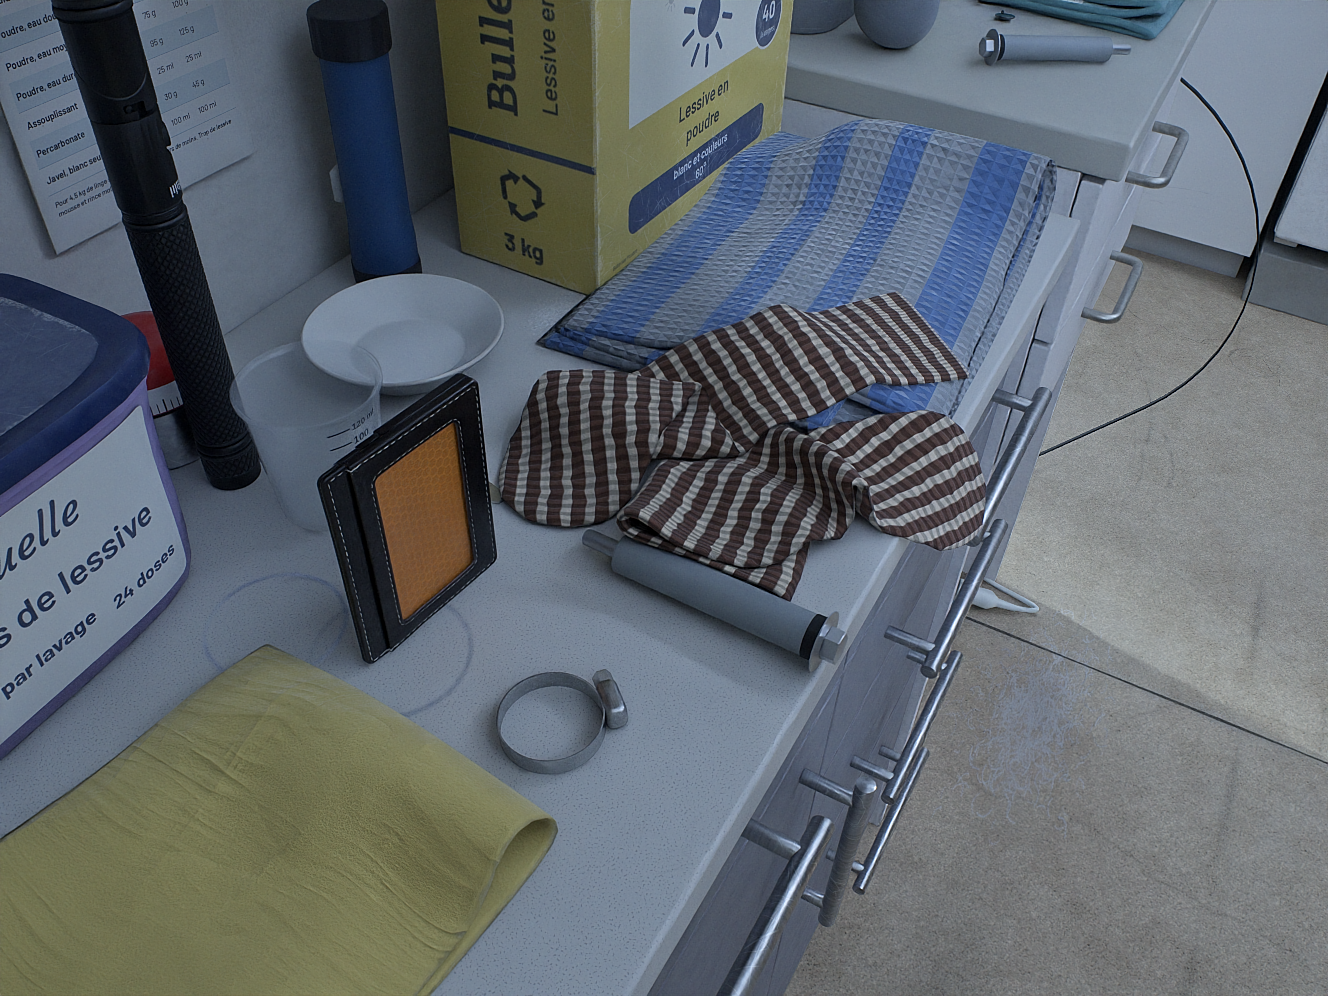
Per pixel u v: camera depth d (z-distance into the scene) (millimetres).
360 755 371
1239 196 2198
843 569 489
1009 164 678
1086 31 884
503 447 546
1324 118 1988
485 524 465
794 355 558
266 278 632
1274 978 1203
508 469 527
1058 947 1230
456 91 609
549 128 590
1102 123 743
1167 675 1529
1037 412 718
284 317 628
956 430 544
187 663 440
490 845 352
